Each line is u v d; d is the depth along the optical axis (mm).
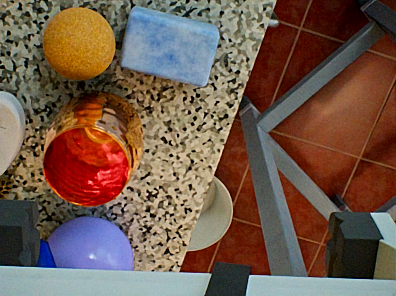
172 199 704
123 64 612
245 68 651
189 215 711
